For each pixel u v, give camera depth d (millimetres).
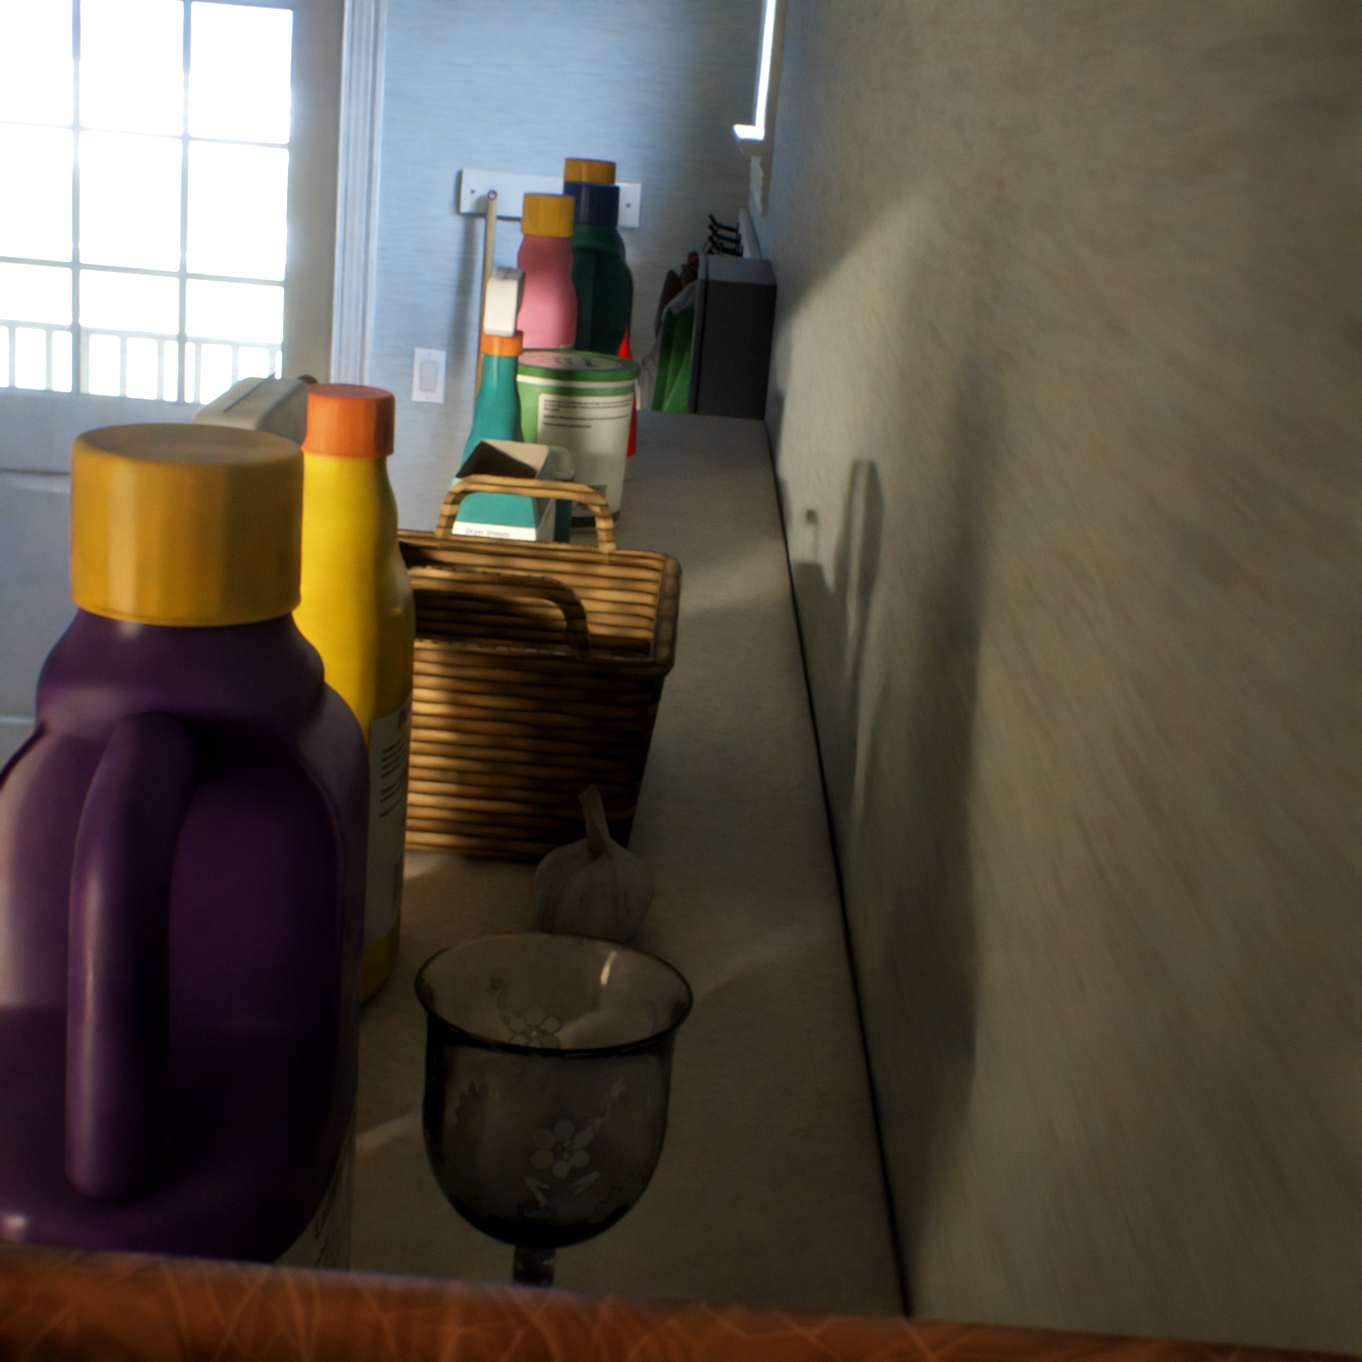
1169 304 437
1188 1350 180
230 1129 509
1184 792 390
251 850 520
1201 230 415
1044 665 544
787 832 1103
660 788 1154
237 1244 496
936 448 813
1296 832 321
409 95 4319
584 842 938
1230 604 370
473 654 979
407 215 4389
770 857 1065
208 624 500
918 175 971
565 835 1018
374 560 814
